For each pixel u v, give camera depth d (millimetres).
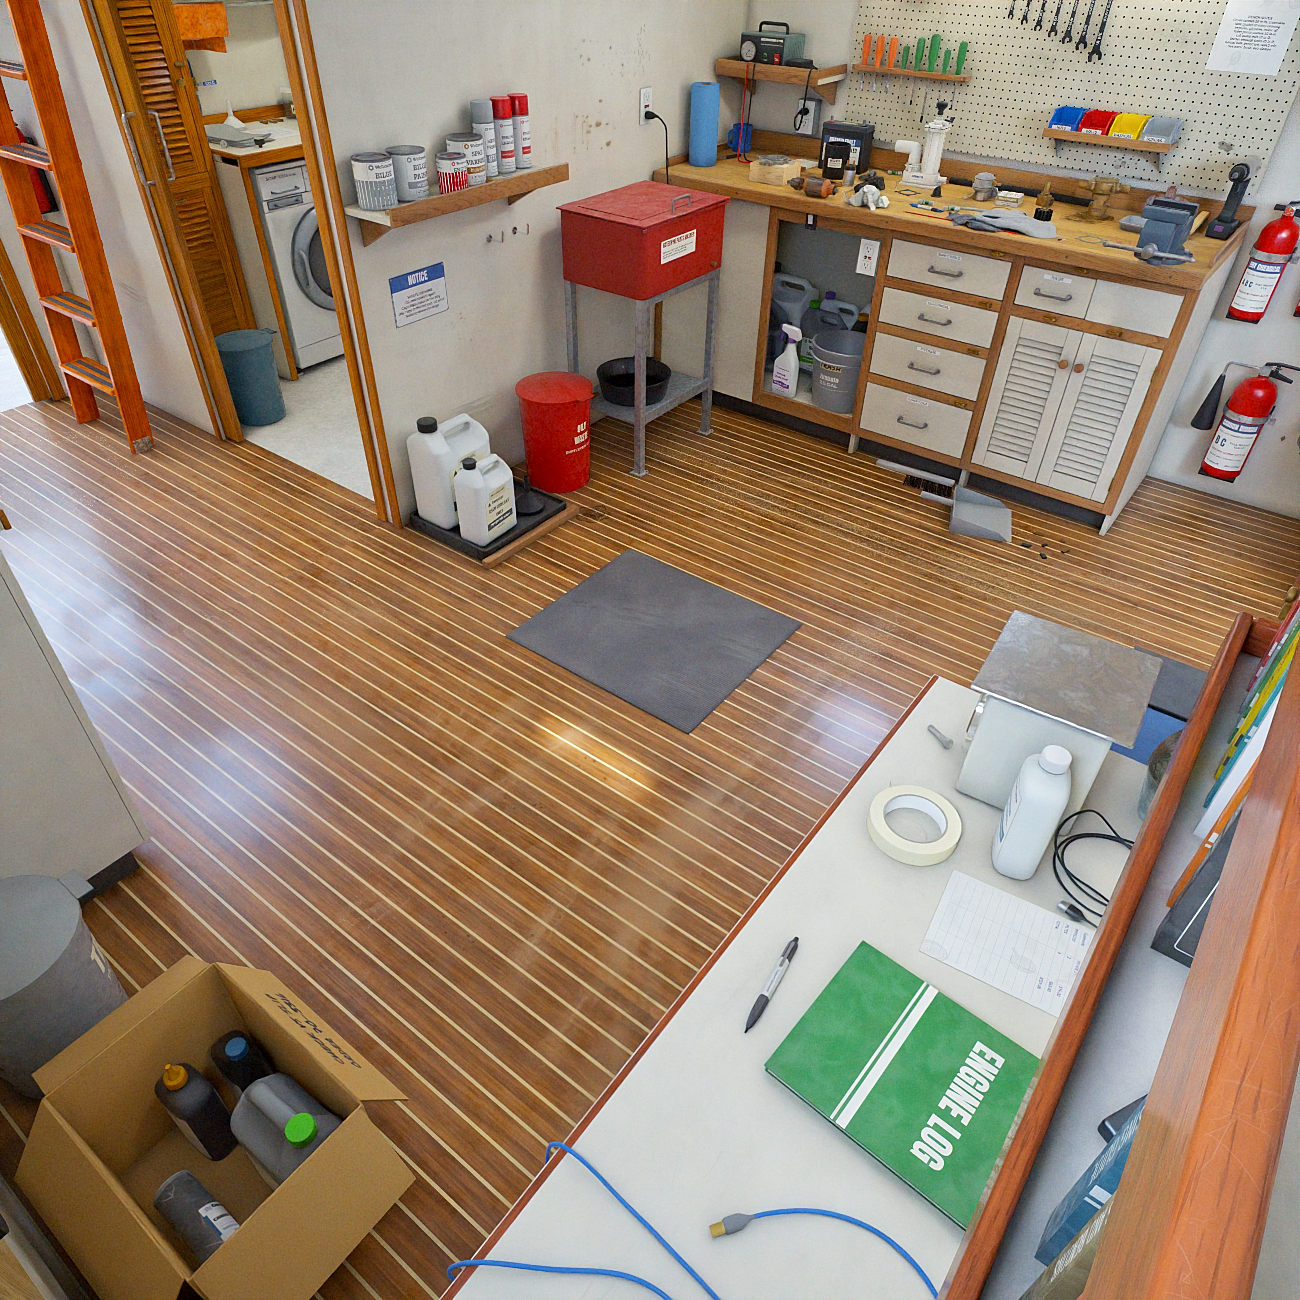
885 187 3334
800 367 3927
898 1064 928
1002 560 3076
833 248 3838
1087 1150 485
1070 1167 478
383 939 1933
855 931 1068
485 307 3093
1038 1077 487
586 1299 785
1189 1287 133
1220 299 3112
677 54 3349
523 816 2196
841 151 3352
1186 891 544
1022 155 3232
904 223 3020
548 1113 1662
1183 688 2009
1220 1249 137
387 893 2022
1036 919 1083
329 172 2460
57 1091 1382
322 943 1924
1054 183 3220
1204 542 3179
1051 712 1080
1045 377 3037
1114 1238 169
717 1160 872
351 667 2609
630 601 2865
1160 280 2661
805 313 3807
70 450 3590
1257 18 2685
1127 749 1862
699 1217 834
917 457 3541
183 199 3587
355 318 2718
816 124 3611
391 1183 1358
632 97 3252
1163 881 619
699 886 2047
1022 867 1106
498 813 2201
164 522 3192
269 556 3038
